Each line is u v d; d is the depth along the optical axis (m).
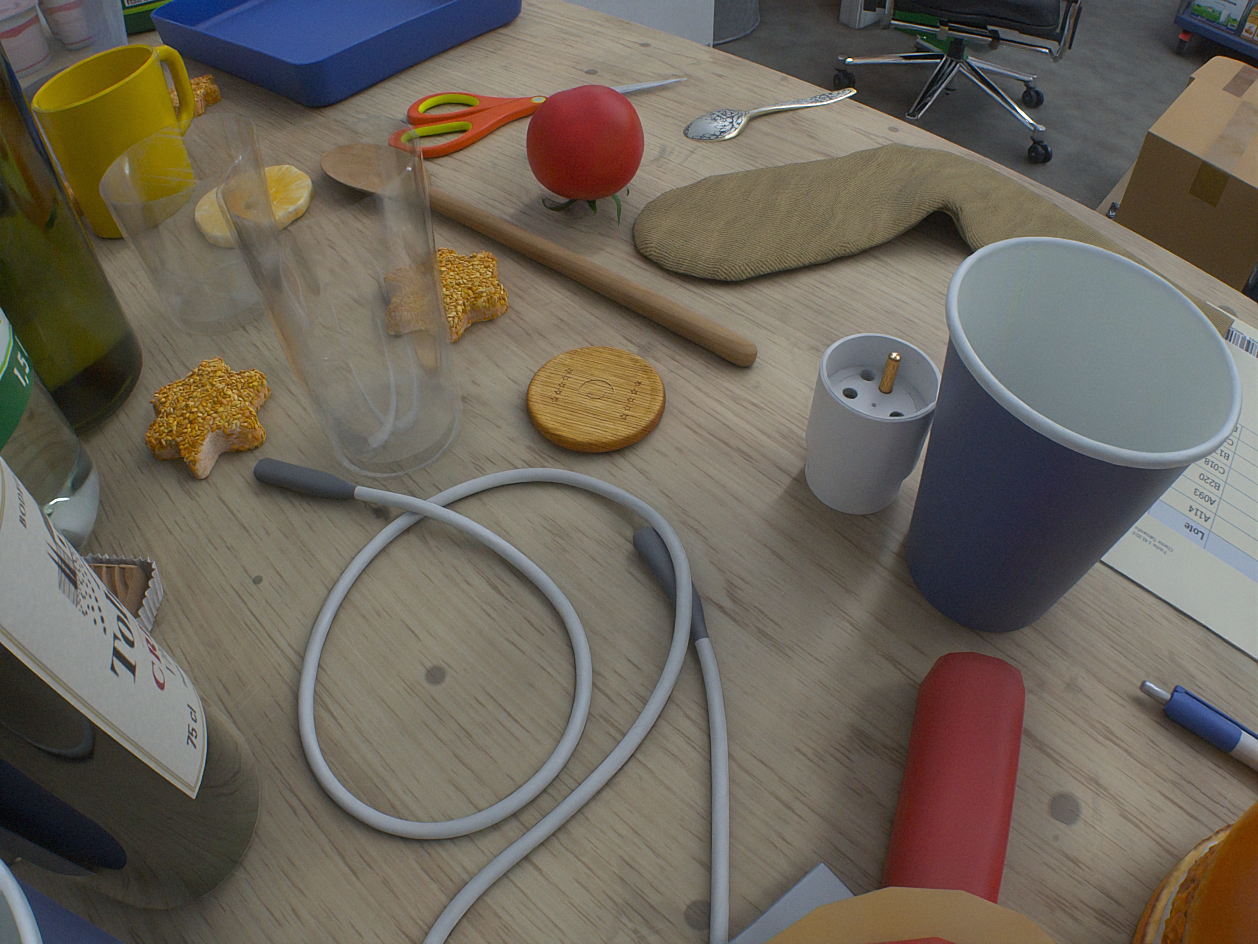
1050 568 0.238
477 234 0.428
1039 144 2.107
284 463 0.324
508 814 0.243
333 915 0.226
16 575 0.137
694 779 0.253
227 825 0.222
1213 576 0.289
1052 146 2.213
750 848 0.239
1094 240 0.411
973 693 0.236
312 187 0.459
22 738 0.142
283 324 0.389
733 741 0.260
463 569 0.302
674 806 0.248
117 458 0.339
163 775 0.189
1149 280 0.228
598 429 0.332
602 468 0.330
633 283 0.381
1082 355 0.259
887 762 0.254
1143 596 0.287
